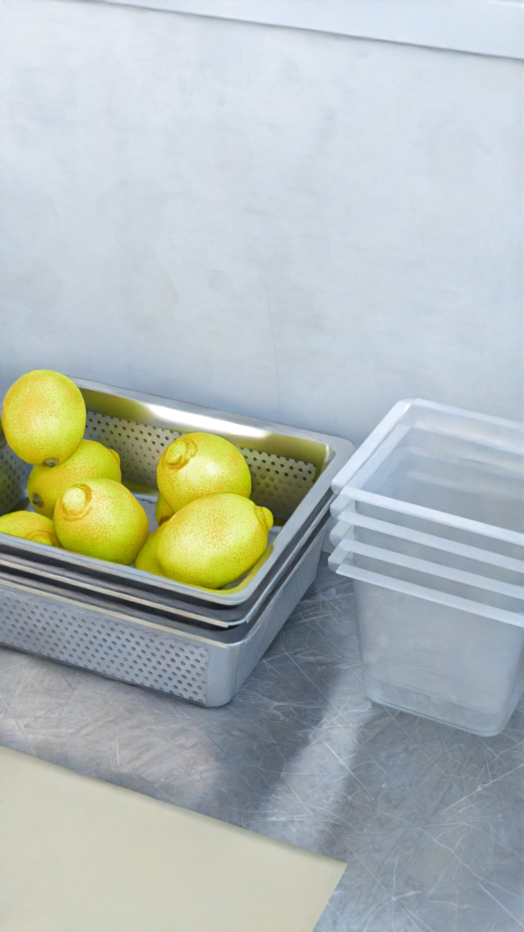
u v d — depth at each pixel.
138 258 1.392
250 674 1.277
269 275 1.342
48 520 1.264
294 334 1.362
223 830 1.124
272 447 1.358
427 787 1.165
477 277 1.258
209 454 1.238
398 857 1.103
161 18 1.260
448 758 1.193
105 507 1.218
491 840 1.118
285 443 1.351
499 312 1.265
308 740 1.209
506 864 1.098
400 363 1.331
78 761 1.185
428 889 1.077
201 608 1.158
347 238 1.291
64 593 1.206
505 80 1.163
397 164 1.237
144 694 1.254
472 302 1.271
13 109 1.368
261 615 1.185
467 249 1.249
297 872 1.089
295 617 1.345
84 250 1.414
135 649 1.228
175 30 1.260
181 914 1.055
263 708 1.241
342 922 1.050
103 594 1.202
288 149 1.272
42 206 1.409
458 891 1.076
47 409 1.314
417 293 1.289
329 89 1.229
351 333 1.337
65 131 1.356
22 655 1.295
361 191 1.263
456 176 1.220
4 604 1.262
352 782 1.169
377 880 1.084
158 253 1.380
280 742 1.206
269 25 1.223
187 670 1.245
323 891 1.074
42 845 1.108
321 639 1.319
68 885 1.076
